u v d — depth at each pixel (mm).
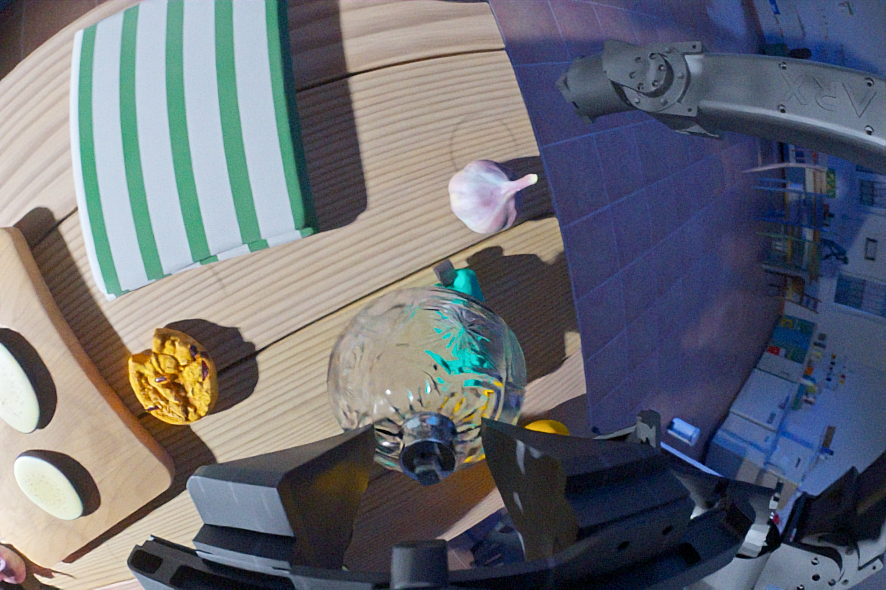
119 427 160
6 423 102
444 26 219
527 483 89
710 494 174
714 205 2139
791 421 3198
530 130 274
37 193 113
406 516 310
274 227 194
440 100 235
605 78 231
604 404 1887
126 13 104
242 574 58
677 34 1618
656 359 2080
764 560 119
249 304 210
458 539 1622
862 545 54
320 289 230
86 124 116
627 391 1983
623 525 54
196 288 190
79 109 109
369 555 302
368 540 297
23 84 78
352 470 108
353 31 193
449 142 246
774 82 112
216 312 200
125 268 153
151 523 191
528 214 291
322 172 212
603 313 1680
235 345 210
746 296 2976
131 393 177
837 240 3014
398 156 232
